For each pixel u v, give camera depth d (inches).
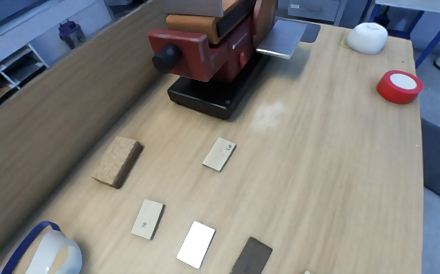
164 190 14.55
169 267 11.46
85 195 15.21
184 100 17.88
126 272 11.55
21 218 14.04
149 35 12.51
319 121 16.05
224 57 14.15
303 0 63.04
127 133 18.44
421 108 55.08
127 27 16.52
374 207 11.52
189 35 11.34
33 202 14.58
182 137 17.17
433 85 59.70
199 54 11.65
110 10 118.39
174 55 11.83
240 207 13.05
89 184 15.77
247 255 11.28
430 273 32.58
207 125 17.53
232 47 14.40
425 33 66.84
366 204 11.72
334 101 17.06
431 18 62.54
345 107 16.49
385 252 10.01
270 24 18.84
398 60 19.18
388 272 9.44
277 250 11.17
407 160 12.85
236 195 13.57
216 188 14.08
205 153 15.90
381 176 12.56
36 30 11.81
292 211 12.34
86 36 118.07
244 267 10.92
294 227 11.76
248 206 13.00
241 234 12.04
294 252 10.94
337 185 12.78
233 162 15.07
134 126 18.82
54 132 14.39
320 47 22.20
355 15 76.24
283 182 13.57
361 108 16.17
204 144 16.41
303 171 13.78
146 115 19.44
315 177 13.38
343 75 18.88
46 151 14.31
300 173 13.73
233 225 12.44
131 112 20.07
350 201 12.02
